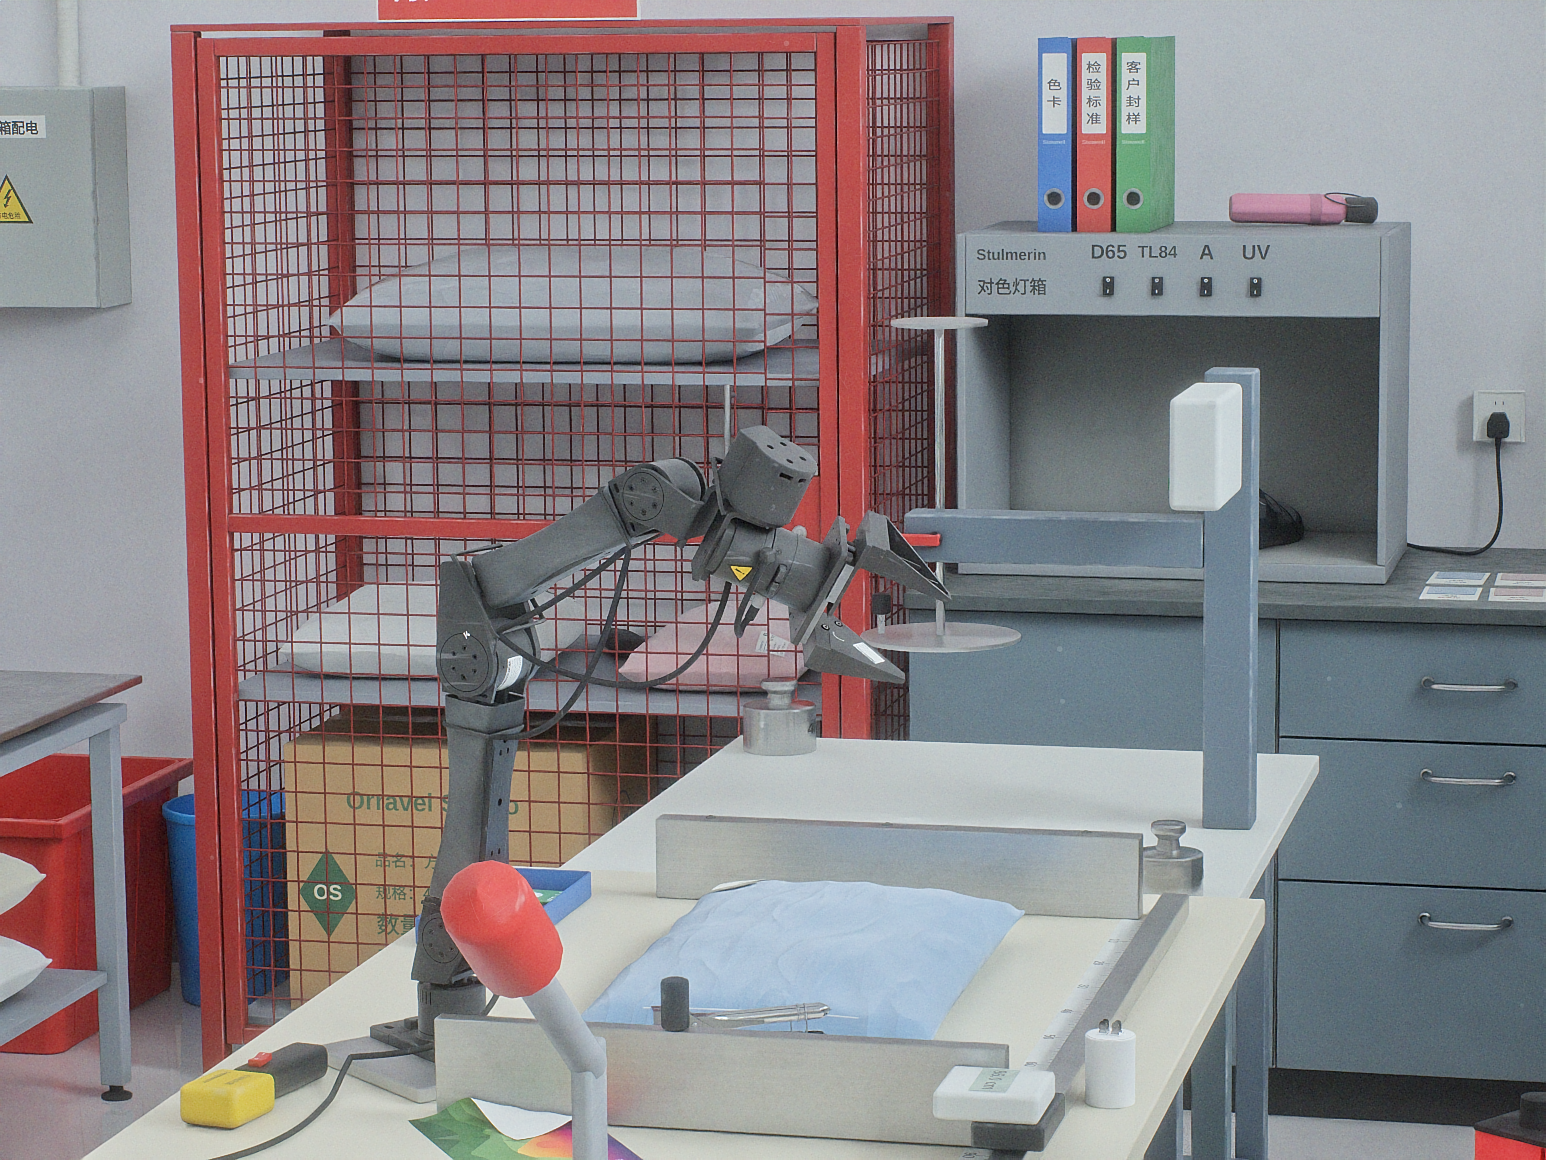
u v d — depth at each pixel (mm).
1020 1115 3276
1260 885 5220
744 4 6917
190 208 6410
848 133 6130
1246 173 6746
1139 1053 3688
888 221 6437
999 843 4252
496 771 3591
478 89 7056
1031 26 6800
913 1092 3390
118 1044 6475
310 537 7254
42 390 7342
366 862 6605
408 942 4159
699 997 3674
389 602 6671
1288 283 6277
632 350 6426
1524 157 6630
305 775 6606
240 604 7306
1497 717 6101
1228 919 4226
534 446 7124
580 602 7145
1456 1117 6265
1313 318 6679
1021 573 6448
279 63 7140
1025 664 6270
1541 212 6636
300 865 6631
